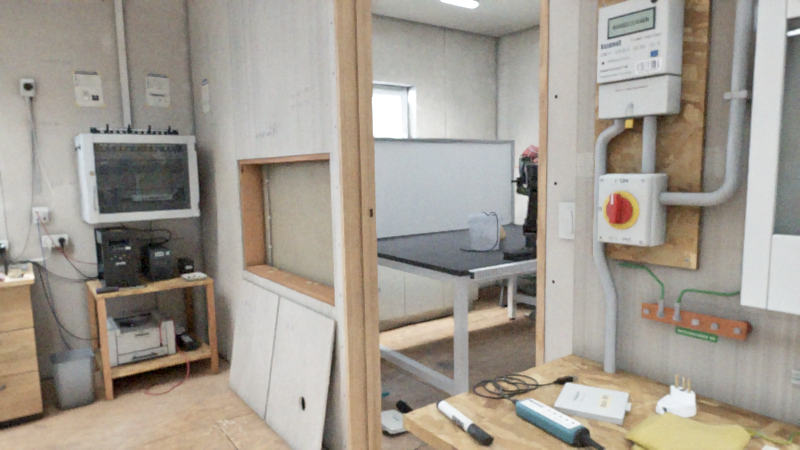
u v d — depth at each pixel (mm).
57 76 3131
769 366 816
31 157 3090
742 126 793
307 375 2310
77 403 2827
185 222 3635
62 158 3181
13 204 3058
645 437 733
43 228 3154
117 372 2949
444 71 4889
